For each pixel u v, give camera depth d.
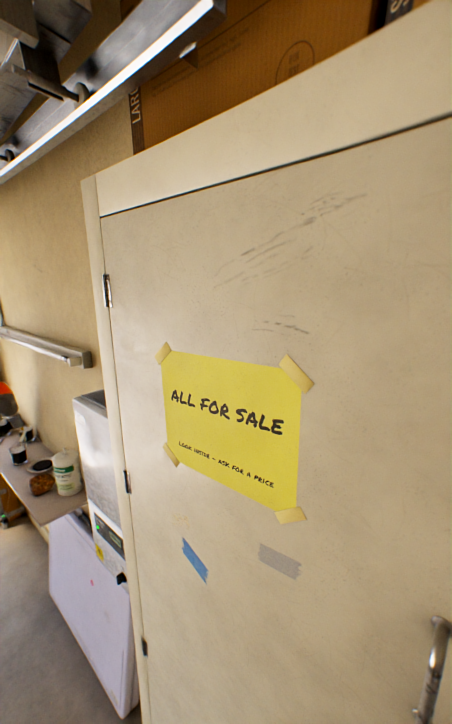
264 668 0.566
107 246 0.609
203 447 0.544
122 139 0.856
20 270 1.622
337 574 0.411
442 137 0.250
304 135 0.319
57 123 0.688
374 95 0.274
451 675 0.341
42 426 1.972
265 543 0.492
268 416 0.432
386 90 0.268
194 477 0.582
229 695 0.670
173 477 0.631
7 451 1.942
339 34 0.375
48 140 0.690
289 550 0.460
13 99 0.663
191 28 0.394
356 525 0.377
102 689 1.591
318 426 0.383
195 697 0.786
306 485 0.414
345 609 0.415
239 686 0.636
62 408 1.649
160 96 0.556
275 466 0.443
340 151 0.308
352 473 0.365
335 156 0.303
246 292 0.411
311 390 0.378
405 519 0.335
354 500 0.371
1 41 0.527
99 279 0.657
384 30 0.262
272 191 0.355
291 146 0.330
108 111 0.869
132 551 0.859
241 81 0.459
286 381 0.399
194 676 0.765
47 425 1.895
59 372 1.563
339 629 0.430
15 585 2.128
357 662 0.421
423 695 0.323
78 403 1.069
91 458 1.098
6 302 1.910
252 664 0.588
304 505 0.424
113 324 0.657
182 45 0.420
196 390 0.523
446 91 0.244
